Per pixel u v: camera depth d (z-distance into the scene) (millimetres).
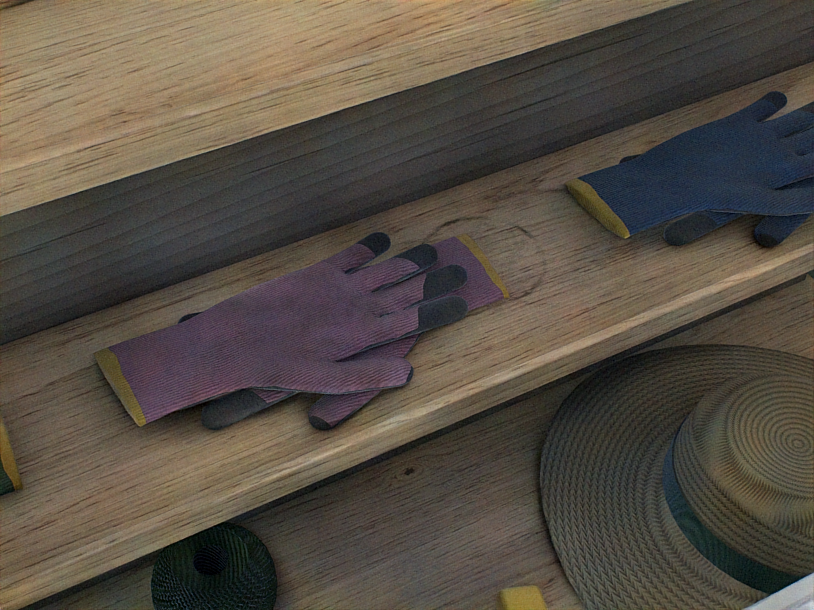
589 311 850
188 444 762
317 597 1046
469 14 597
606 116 972
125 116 535
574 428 1162
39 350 811
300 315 803
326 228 897
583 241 898
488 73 874
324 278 827
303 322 800
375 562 1071
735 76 1022
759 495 993
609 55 926
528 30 596
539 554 1081
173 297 848
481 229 904
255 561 975
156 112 538
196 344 786
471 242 875
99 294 829
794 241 904
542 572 1069
